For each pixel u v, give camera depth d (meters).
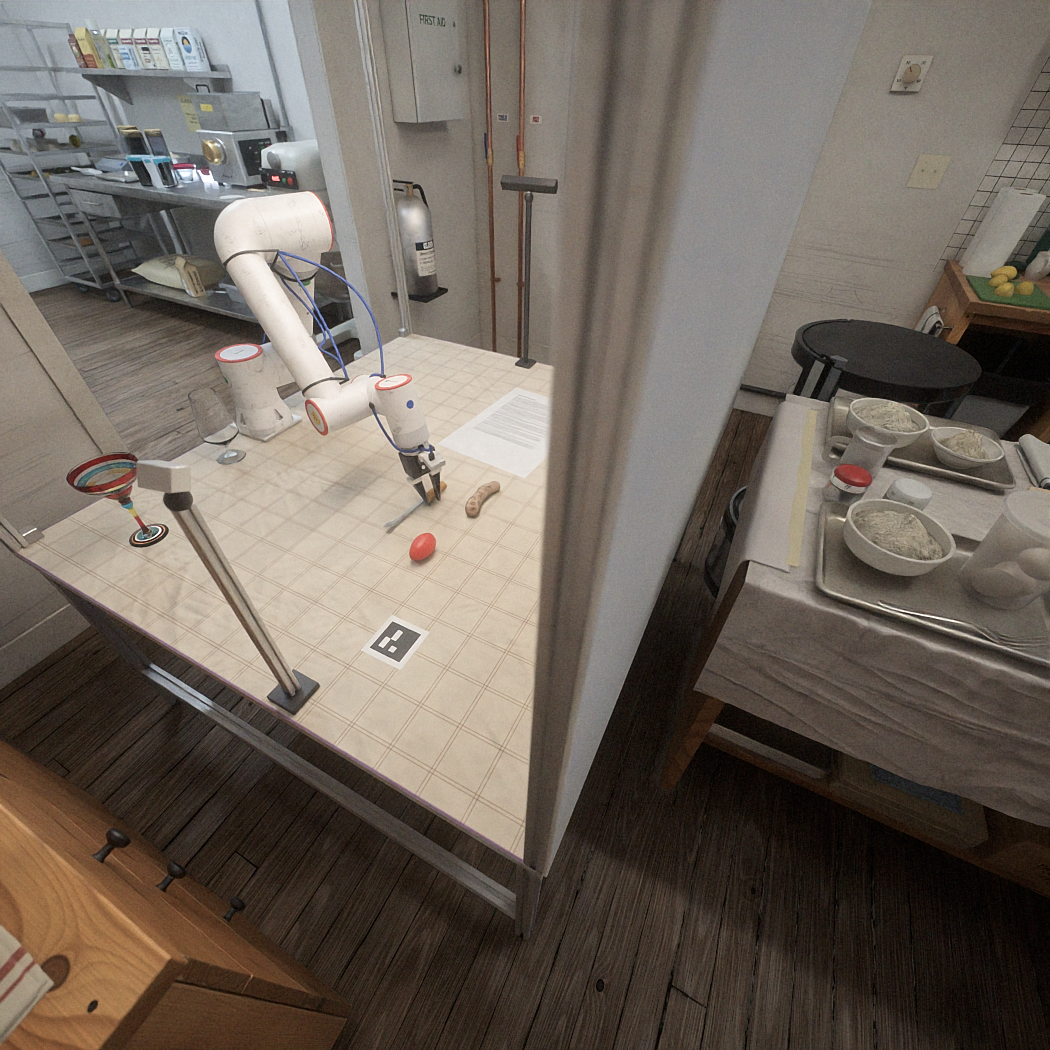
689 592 1.926
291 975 0.804
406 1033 1.026
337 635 0.919
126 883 0.592
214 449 1.361
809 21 0.249
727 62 0.131
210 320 3.914
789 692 0.846
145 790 1.362
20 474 1.453
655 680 1.641
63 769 1.398
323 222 1.056
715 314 0.295
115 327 3.773
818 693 0.819
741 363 0.956
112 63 3.312
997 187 2.003
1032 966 1.124
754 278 0.501
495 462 1.340
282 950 1.019
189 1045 0.527
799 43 0.242
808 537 0.832
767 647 0.810
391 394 0.996
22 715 1.512
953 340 1.887
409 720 0.801
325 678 0.854
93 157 4.054
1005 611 0.718
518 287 3.125
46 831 0.556
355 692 0.835
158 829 1.293
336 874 1.227
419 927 1.154
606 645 0.353
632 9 0.120
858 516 0.803
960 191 2.056
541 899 1.198
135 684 1.595
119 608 0.955
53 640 1.663
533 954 1.123
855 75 1.993
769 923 1.172
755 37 0.151
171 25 3.177
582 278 0.158
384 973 1.094
